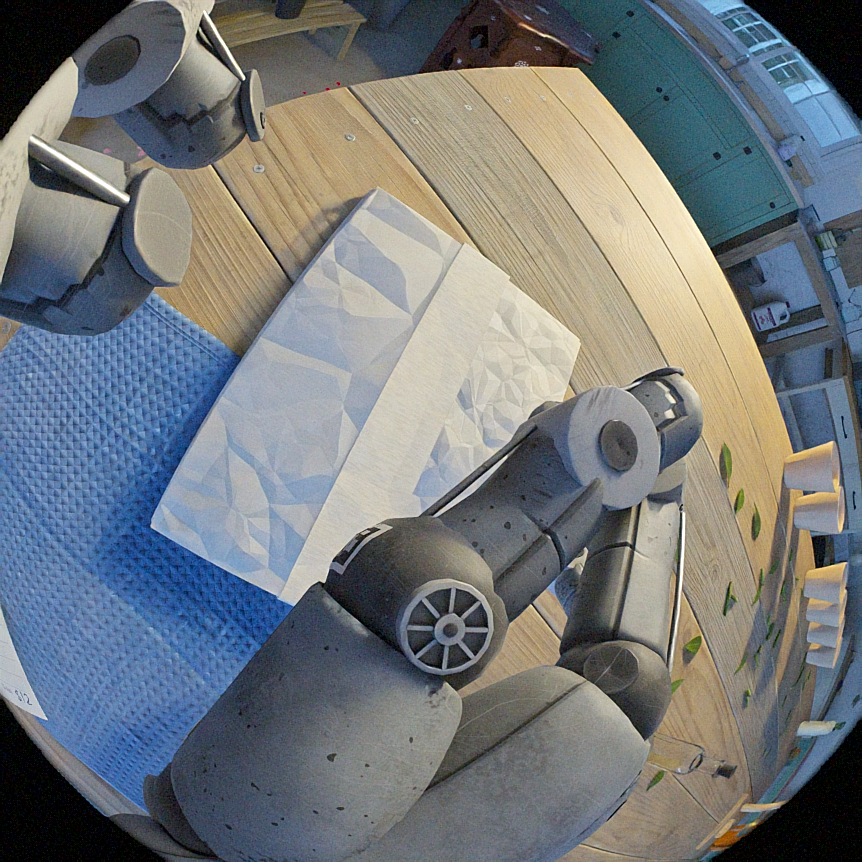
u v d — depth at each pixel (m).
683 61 1.316
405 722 0.057
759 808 0.422
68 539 0.167
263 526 0.208
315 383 0.234
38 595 0.149
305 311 0.237
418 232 0.281
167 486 0.194
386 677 0.060
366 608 0.067
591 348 0.358
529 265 0.340
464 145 0.332
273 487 0.214
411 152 0.305
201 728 0.059
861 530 1.903
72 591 0.162
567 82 0.445
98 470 0.182
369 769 0.051
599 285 0.378
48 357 0.172
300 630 0.067
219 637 0.198
